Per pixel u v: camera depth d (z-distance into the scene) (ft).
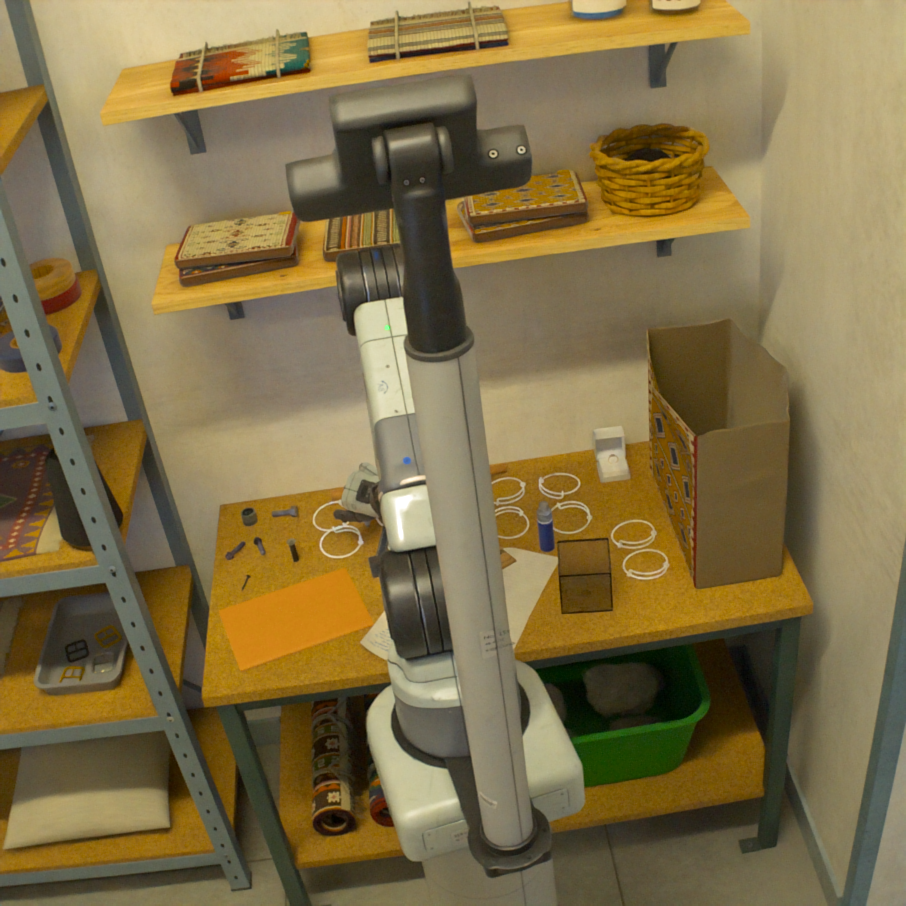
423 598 4.030
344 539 6.421
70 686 6.124
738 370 6.154
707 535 5.605
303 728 7.345
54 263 5.598
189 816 6.978
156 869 6.827
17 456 6.206
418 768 4.386
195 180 5.688
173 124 5.514
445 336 2.841
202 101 4.821
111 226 5.774
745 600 5.698
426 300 2.781
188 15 5.226
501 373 6.497
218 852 6.775
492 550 3.251
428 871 4.848
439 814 4.234
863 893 6.069
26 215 5.687
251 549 6.437
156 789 6.908
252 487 6.763
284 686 5.578
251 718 7.837
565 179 5.571
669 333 6.079
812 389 5.701
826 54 4.745
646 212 5.448
